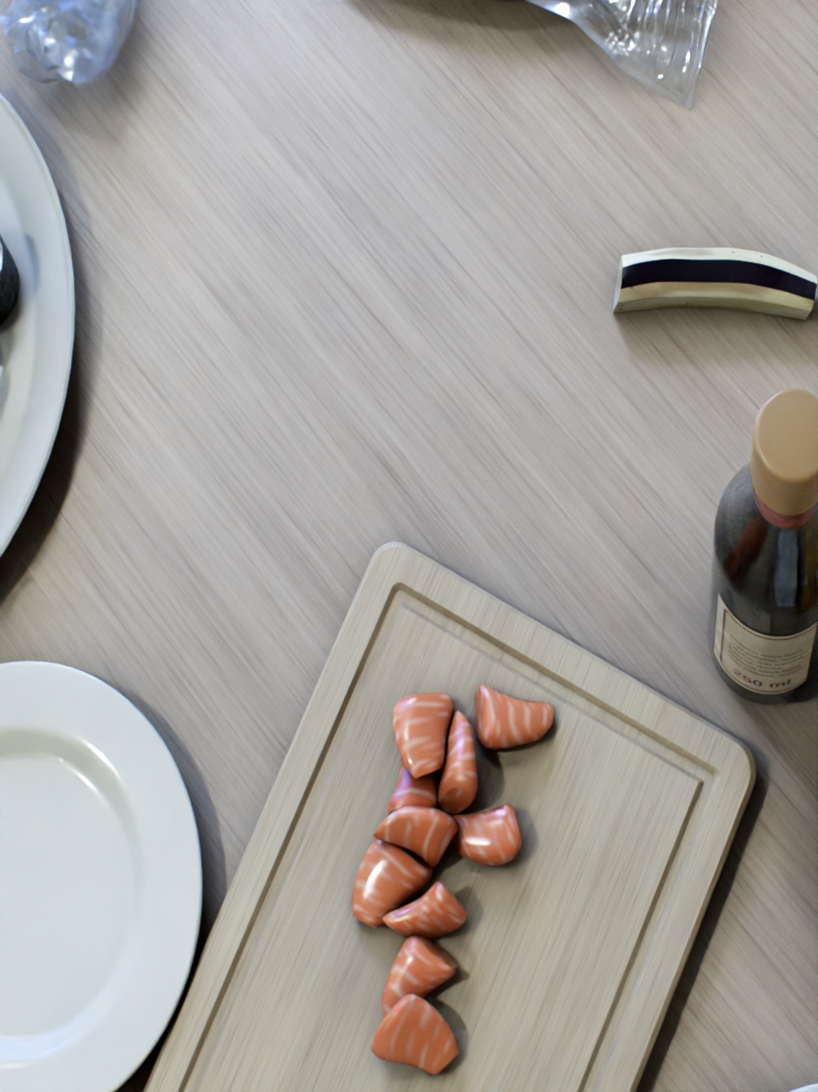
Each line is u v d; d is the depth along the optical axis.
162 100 1.039
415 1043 0.892
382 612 0.956
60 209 1.004
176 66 1.044
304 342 1.003
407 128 1.031
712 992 0.921
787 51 1.038
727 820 0.928
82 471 0.989
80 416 0.996
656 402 0.992
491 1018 0.908
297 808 0.933
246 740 0.954
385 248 1.015
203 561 0.976
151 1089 0.902
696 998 0.920
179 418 0.995
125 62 1.045
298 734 0.942
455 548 0.975
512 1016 0.908
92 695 0.945
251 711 0.957
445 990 0.911
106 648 0.966
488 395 0.994
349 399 0.995
